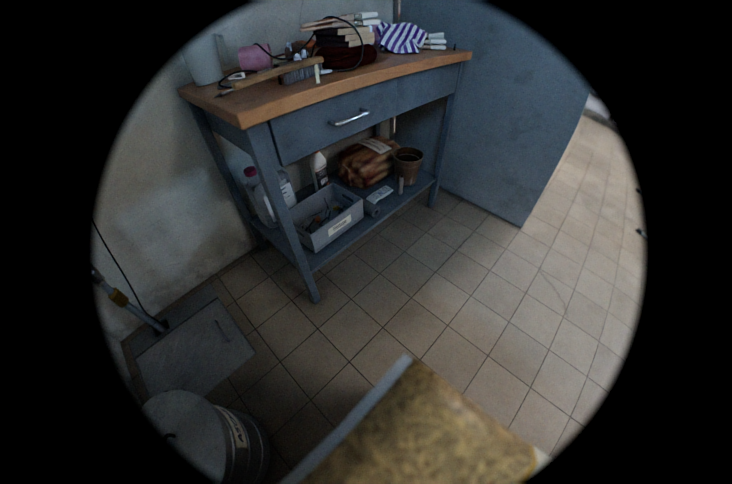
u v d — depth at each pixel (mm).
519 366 912
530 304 1086
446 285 1168
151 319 969
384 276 1209
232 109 469
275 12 770
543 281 1163
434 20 1033
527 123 1050
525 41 834
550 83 877
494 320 1045
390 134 1669
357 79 601
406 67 697
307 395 873
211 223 1086
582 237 1350
